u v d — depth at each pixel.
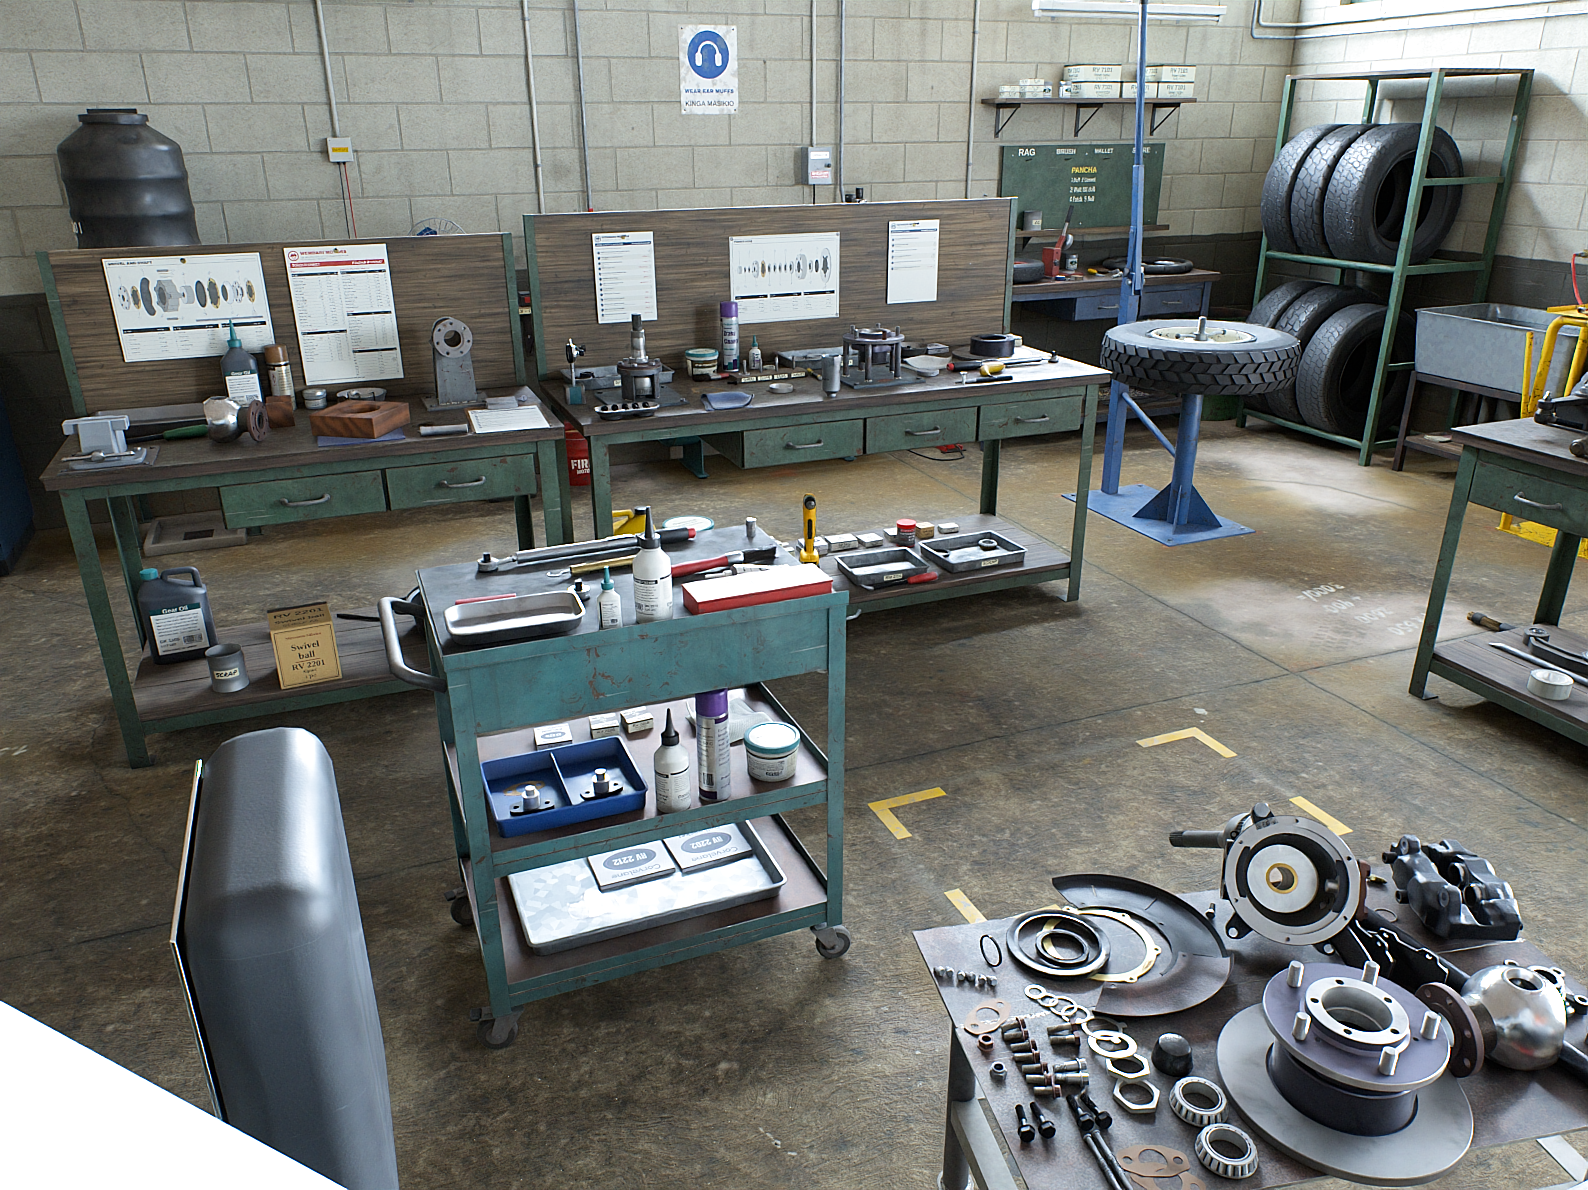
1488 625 4.128
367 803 3.125
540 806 2.249
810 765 2.419
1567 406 3.328
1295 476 5.924
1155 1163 1.368
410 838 2.969
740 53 5.705
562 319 3.949
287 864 0.394
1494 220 5.821
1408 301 6.429
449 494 3.362
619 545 2.438
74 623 4.283
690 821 2.232
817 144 6.015
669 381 3.949
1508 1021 1.451
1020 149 6.413
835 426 3.757
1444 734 3.428
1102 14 6.200
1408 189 6.144
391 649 2.040
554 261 3.872
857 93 5.996
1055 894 2.732
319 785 0.454
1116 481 5.626
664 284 4.039
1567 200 5.541
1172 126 6.768
